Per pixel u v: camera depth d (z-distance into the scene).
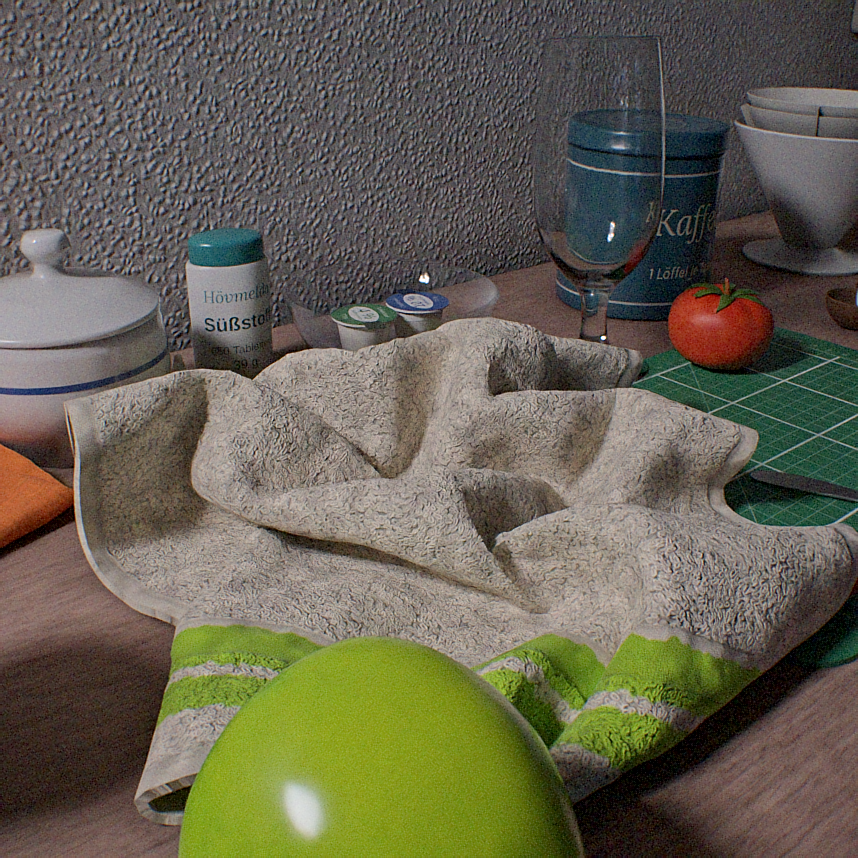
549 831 0.181
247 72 0.571
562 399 0.389
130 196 0.551
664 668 0.273
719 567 0.297
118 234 0.554
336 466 0.387
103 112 0.525
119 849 0.251
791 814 0.265
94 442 0.348
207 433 0.378
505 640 0.327
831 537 0.332
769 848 0.254
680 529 0.304
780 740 0.291
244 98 0.576
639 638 0.278
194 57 0.548
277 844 0.172
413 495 0.334
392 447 0.407
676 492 0.391
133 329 0.425
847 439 0.476
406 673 0.194
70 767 0.277
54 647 0.326
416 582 0.354
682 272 0.629
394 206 0.676
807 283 0.727
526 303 0.671
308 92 0.602
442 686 0.193
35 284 0.425
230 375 0.376
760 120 0.732
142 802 0.252
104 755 0.282
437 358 0.416
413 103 0.657
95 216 0.542
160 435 0.370
